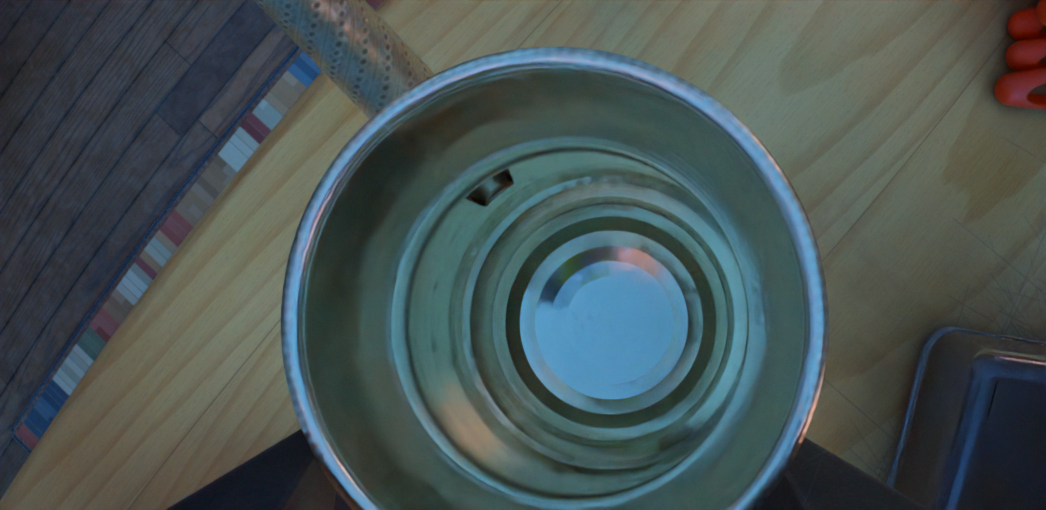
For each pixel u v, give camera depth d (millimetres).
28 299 1228
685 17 328
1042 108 331
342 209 121
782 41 330
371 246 129
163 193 1218
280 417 340
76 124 1200
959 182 339
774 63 331
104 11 1181
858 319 344
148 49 1192
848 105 334
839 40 331
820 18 329
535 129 130
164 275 333
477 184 146
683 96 110
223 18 1191
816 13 329
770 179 107
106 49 1188
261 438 341
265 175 329
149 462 341
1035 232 343
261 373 338
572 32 327
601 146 136
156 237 1220
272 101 1203
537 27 326
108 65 1192
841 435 350
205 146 1213
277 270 333
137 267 1224
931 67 333
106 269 1228
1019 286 346
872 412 350
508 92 120
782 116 333
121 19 1184
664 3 327
